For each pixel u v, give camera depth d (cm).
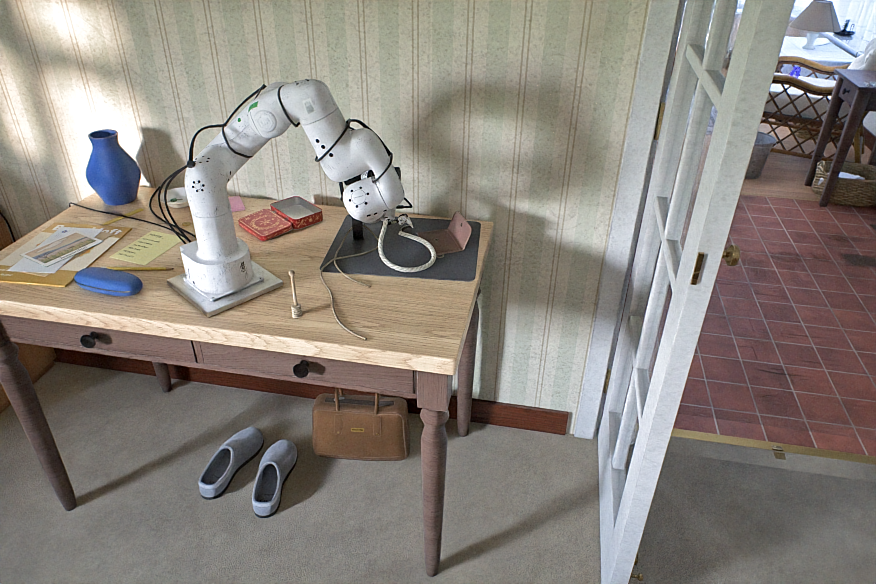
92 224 168.7
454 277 149.4
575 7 145.3
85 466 196.5
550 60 152.2
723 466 201.6
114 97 178.2
